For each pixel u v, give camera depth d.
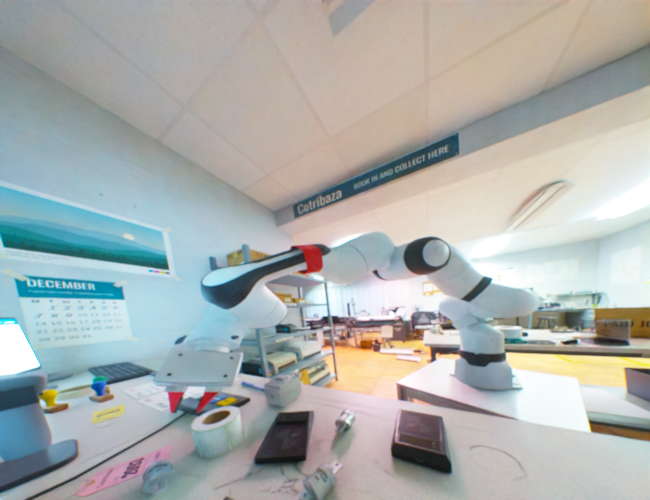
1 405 0.243
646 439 1.077
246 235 1.736
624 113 1.027
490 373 0.540
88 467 0.271
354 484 0.217
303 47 0.812
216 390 0.308
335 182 1.679
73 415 0.436
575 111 1.009
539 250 4.391
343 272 0.381
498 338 0.530
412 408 0.368
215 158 1.344
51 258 0.820
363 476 0.226
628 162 1.676
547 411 0.416
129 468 0.263
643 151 1.555
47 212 0.818
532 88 1.031
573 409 0.417
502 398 0.483
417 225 2.700
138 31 0.737
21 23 0.699
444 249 0.368
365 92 0.996
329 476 0.208
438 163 1.318
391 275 0.472
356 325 3.971
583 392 1.327
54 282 0.825
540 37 0.831
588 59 0.920
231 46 0.794
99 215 0.949
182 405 0.415
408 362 2.850
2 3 0.654
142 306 1.078
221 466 0.256
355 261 0.377
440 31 0.792
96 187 0.948
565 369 2.174
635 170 1.794
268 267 0.305
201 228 1.387
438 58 0.878
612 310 1.134
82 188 0.909
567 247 4.178
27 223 0.776
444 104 1.083
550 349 1.040
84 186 0.915
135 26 0.724
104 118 0.985
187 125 1.104
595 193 2.158
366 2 0.655
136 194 1.080
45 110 0.830
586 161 1.628
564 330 1.364
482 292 0.485
